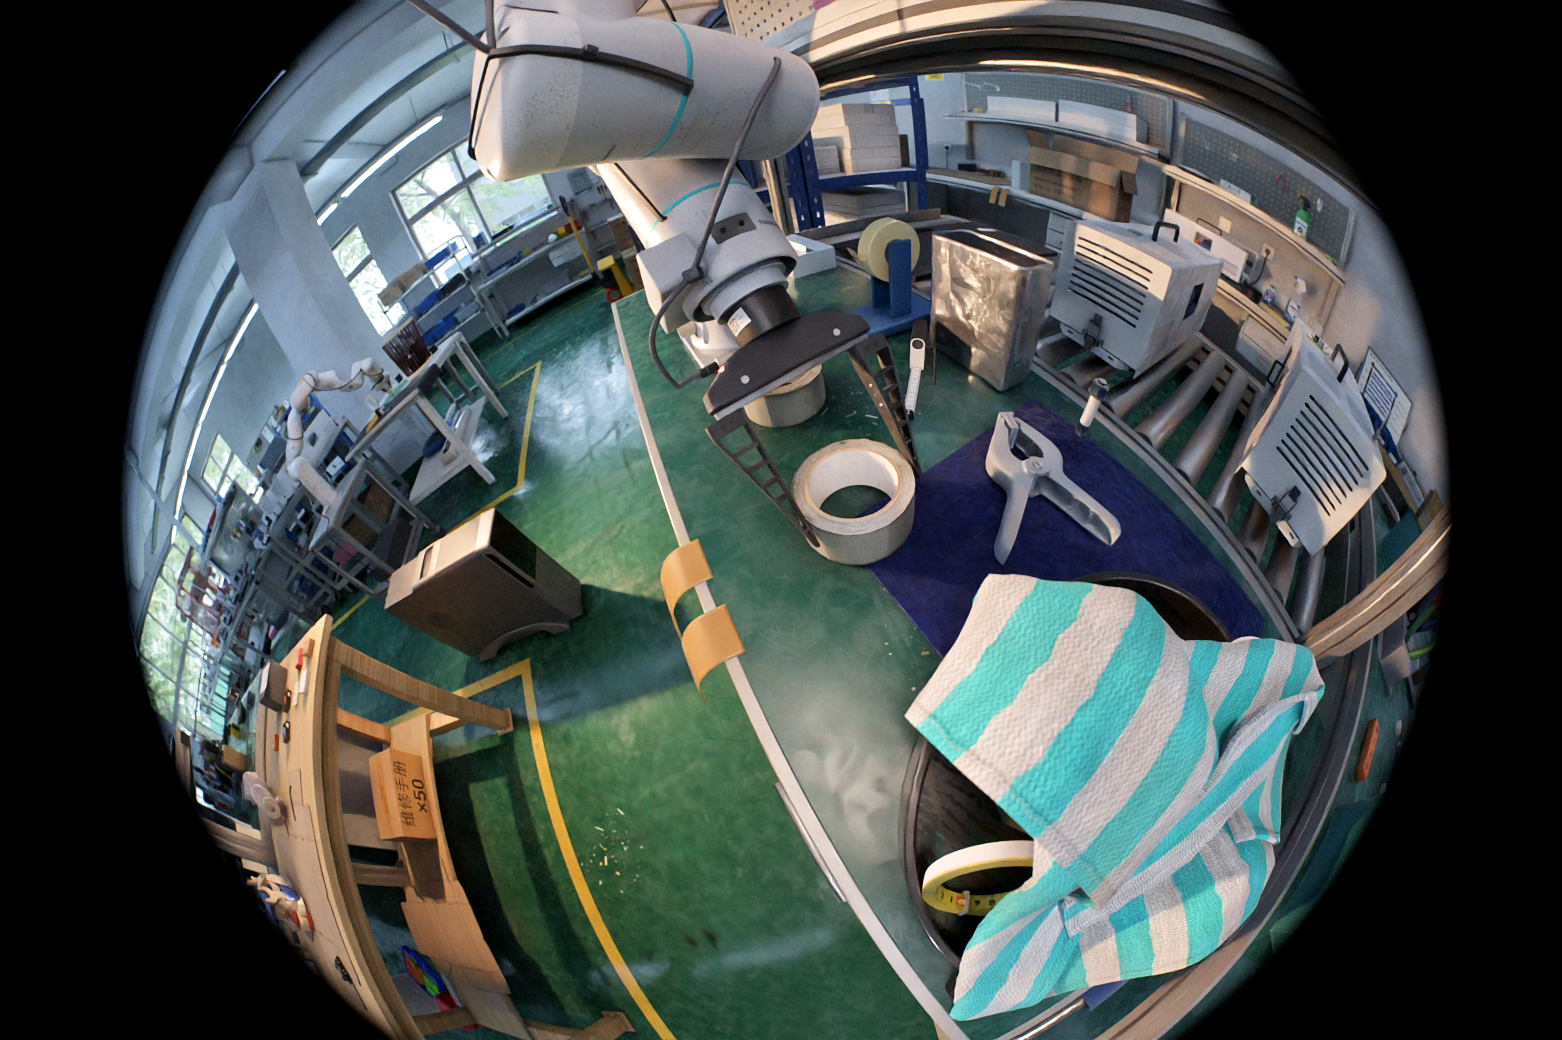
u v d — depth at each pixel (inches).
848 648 11.10
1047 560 11.19
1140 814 2.61
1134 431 14.45
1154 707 3.44
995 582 6.00
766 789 31.66
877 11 4.58
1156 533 10.54
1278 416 6.56
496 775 33.44
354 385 36.13
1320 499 4.81
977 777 3.96
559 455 70.28
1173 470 12.61
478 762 34.48
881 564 12.41
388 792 19.08
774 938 20.93
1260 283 26.17
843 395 18.14
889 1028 10.75
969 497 13.32
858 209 43.08
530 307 137.56
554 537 56.85
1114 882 2.16
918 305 21.43
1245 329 28.65
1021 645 5.00
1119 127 32.08
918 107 30.14
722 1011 14.14
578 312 129.92
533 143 3.58
